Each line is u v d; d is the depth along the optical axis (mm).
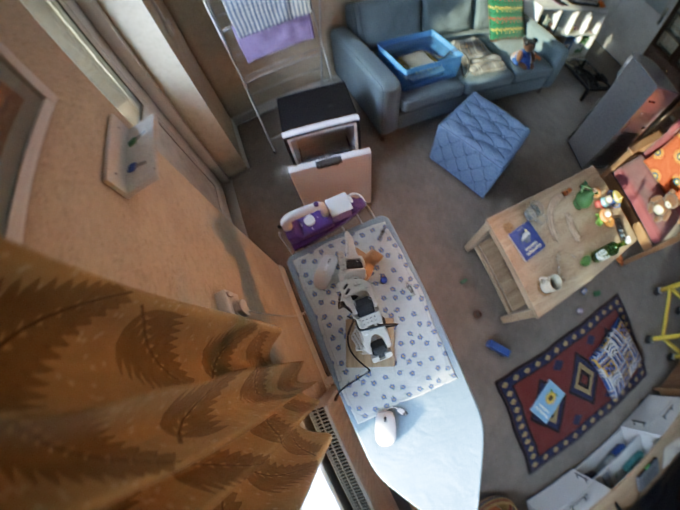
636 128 1254
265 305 1143
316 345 1714
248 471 289
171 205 653
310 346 1628
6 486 59
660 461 735
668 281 1455
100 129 416
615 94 1228
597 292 1546
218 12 1353
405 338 838
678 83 1430
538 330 1564
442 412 759
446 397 771
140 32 892
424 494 684
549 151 1922
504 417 1440
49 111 256
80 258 300
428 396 780
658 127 1785
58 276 162
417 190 1936
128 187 455
